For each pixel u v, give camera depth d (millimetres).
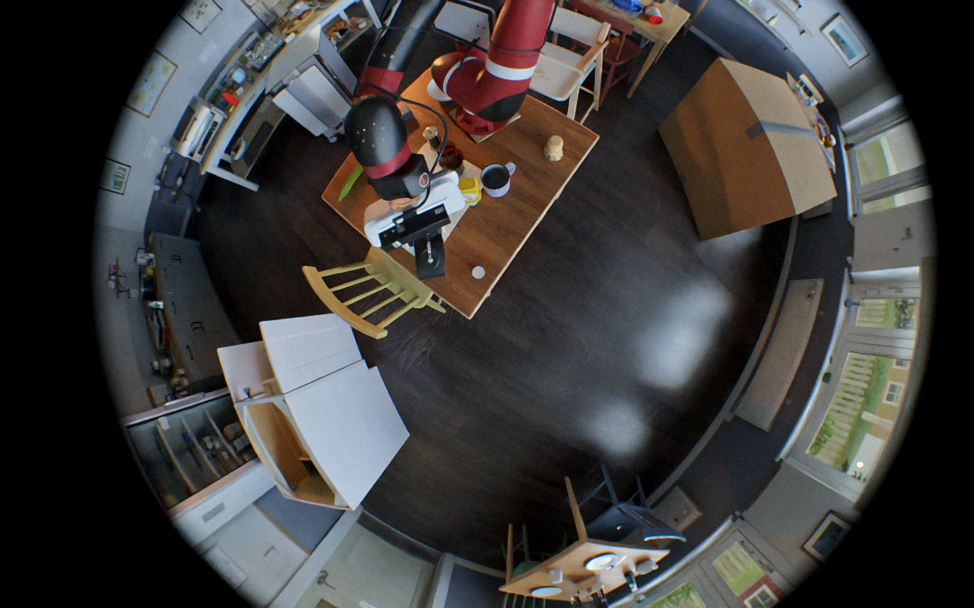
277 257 1638
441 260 567
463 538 1495
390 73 362
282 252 1640
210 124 779
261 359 1079
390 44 311
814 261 1210
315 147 1691
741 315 1609
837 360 715
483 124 881
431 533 1495
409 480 1538
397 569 1031
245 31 920
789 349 1126
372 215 449
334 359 1195
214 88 1019
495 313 1616
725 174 1181
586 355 1601
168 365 619
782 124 756
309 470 970
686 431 1558
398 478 1538
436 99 880
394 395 1583
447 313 1616
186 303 1026
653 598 568
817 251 1195
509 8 303
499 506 1527
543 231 1643
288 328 920
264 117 1479
